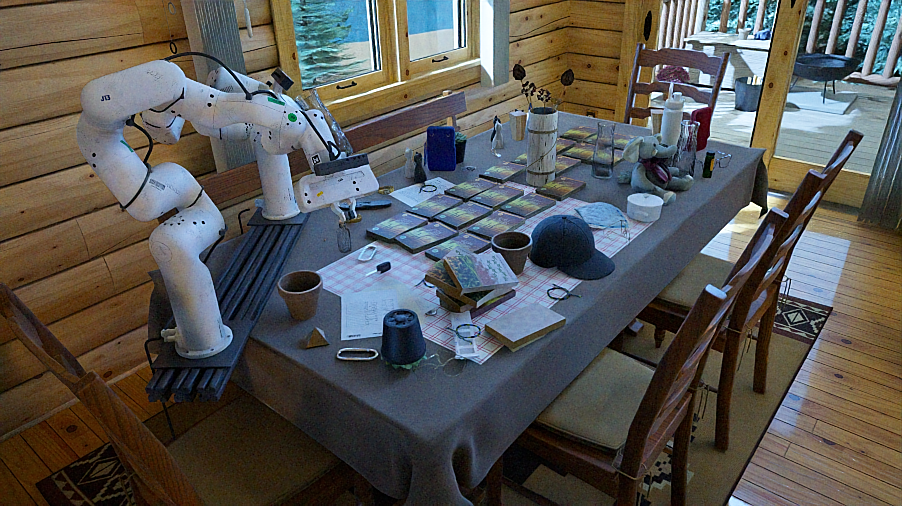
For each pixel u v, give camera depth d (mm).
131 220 2482
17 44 2031
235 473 1517
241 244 1940
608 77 4499
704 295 1189
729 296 1284
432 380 1425
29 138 2137
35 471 2222
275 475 1511
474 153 2707
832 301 3019
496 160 2627
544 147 2301
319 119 1486
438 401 1364
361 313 1663
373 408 1336
